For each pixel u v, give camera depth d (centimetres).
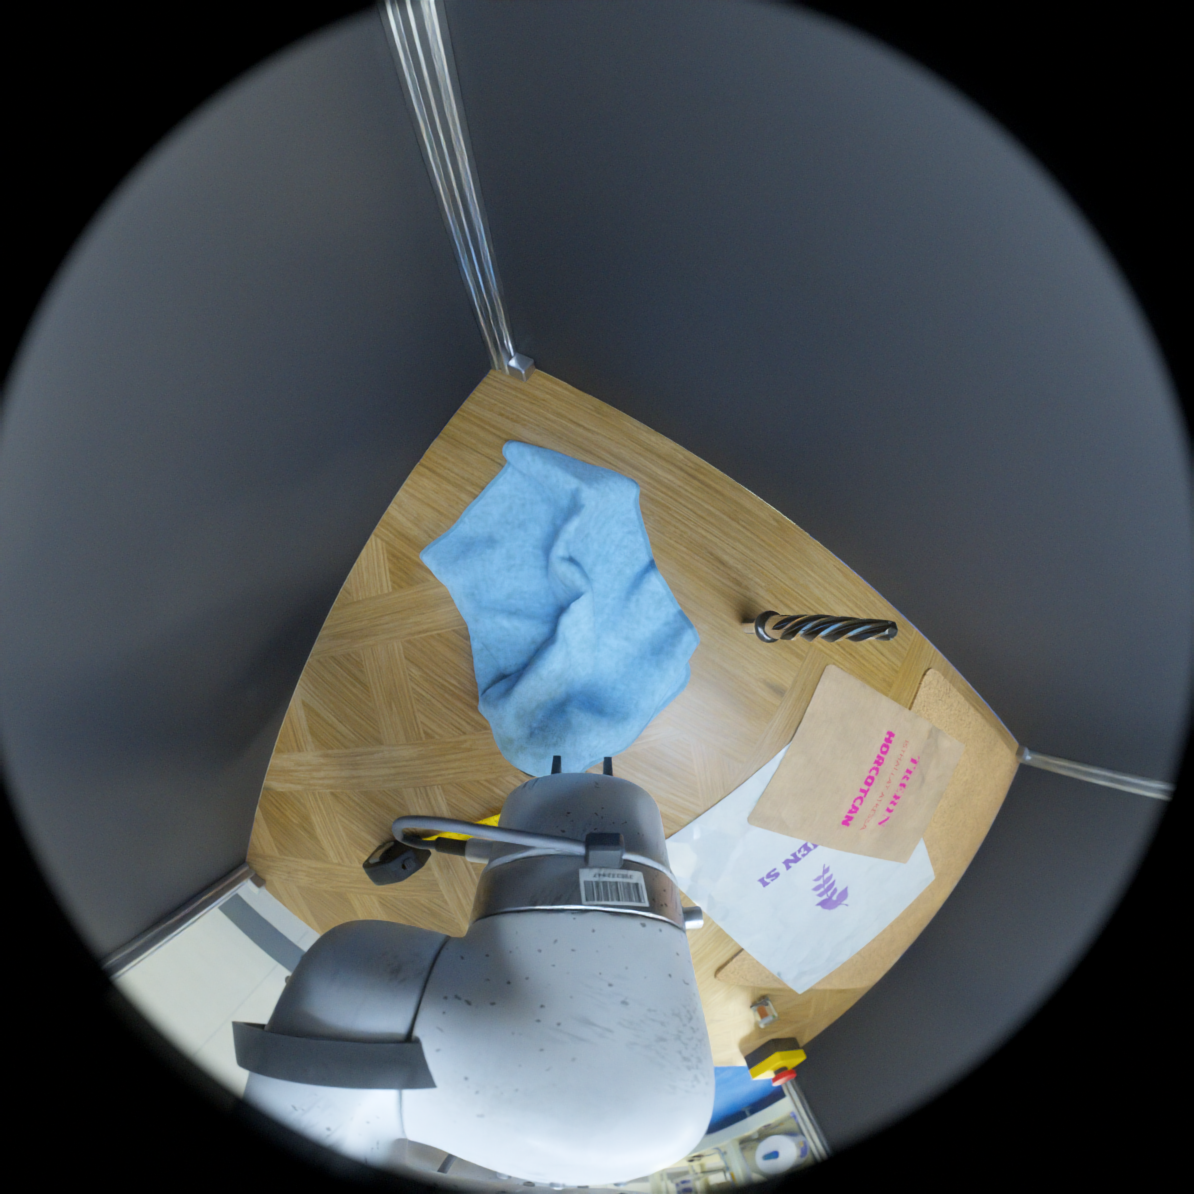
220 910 64.8
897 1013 17.5
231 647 18.5
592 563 29.8
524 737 23.0
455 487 30.5
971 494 13.8
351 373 17.7
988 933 15.9
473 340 26.3
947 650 28.8
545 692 24.5
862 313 10.7
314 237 9.2
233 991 36.6
